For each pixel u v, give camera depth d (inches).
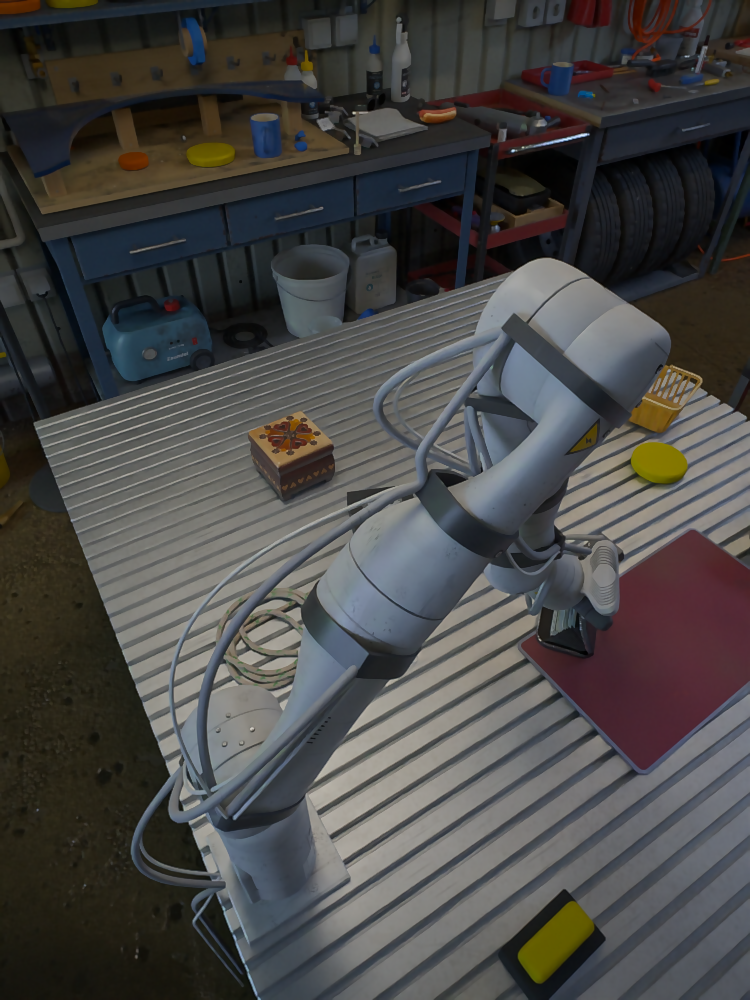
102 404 55.23
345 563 18.70
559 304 15.65
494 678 37.72
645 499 47.27
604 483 48.43
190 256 73.32
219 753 20.98
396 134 79.84
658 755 34.17
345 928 28.98
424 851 31.57
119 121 72.81
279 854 25.50
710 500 47.18
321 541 17.04
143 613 40.58
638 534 44.95
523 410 17.22
